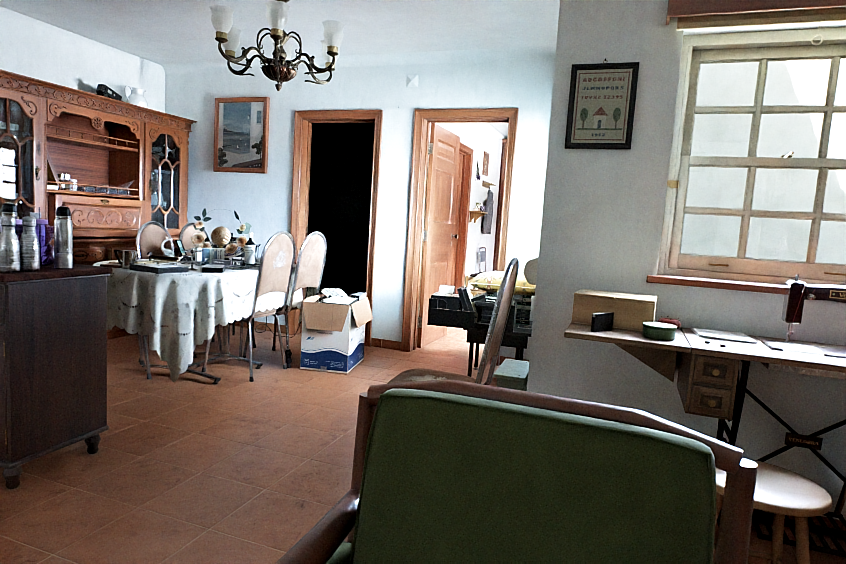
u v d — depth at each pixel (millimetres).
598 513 797
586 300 2194
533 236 4434
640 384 2399
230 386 3616
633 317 2127
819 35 2038
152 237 4103
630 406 2421
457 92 4550
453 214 5514
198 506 2135
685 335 2119
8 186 4152
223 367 4042
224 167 5370
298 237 5186
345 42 4431
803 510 1456
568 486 816
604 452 819
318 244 4227
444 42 4279
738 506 842
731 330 2261
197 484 2305
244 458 2575
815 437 2100
